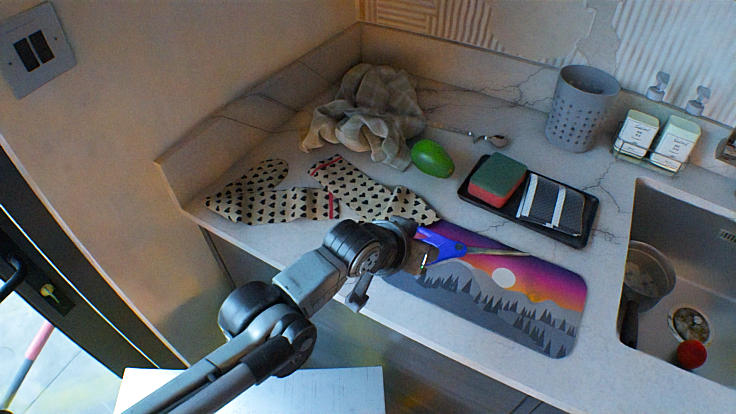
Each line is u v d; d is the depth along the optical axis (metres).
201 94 0.628
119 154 0.531
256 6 0.655
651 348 0.675
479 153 0.734
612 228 0.604
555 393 0.432
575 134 0.704
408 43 0.893
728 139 0.607
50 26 0.369
